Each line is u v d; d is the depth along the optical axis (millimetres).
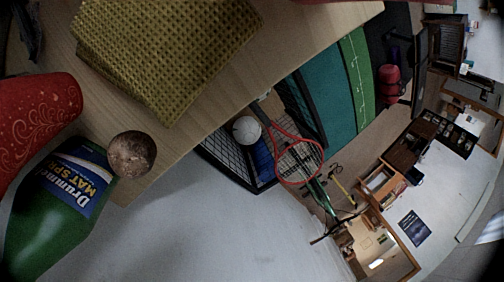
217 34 74
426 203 1127
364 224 4988
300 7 83
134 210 188
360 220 5273
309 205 2254
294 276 425
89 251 81
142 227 179
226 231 358
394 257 2060
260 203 708
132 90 78
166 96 85
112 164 83
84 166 76
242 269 284
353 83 1132
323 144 613
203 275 197
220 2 64
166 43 71
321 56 954
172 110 86
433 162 1347
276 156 548
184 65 80
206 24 70
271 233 568
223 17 69
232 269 262
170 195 288
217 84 105
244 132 855
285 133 498
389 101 1126
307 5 82
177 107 86
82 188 65
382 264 2283
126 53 66
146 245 162
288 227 806
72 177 62
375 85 1202
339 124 1358
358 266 2334
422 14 734
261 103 988
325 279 636
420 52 604
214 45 77
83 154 82
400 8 725
